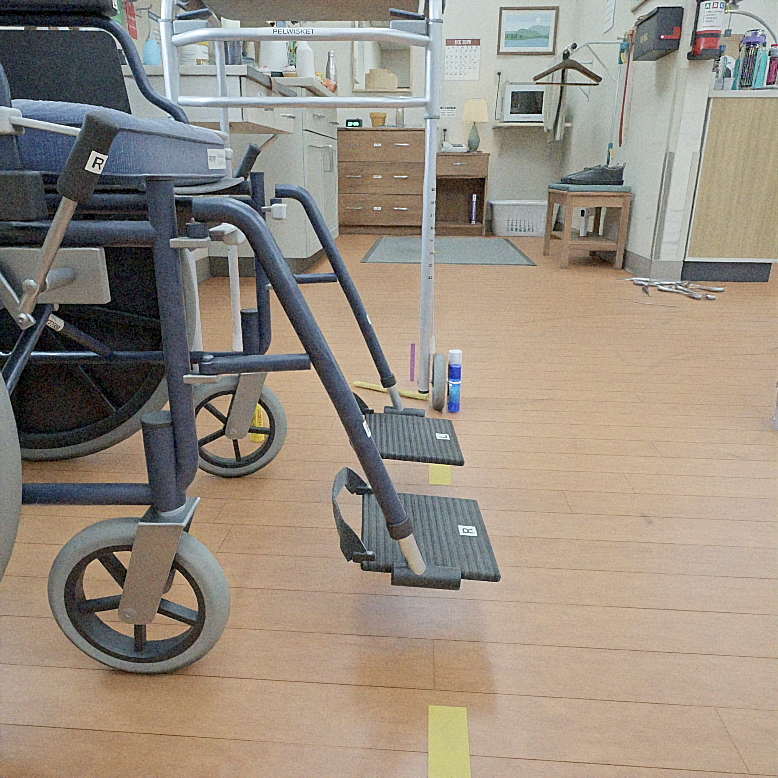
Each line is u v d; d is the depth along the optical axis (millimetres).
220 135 1566
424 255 1329
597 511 1015
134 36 2219
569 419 1389
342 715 633
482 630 751
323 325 2203
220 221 530
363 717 631
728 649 724
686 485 1101
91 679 675
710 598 810
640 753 594
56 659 702
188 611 664
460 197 5440
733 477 1131
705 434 1315
